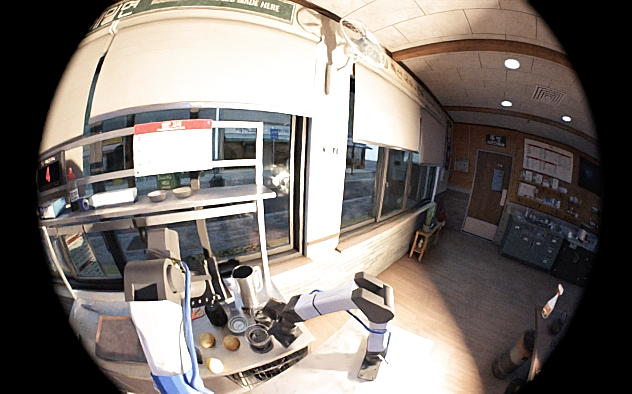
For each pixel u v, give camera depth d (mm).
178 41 376
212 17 408
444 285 1695
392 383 291
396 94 1376
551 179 1110
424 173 2412
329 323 1334
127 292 83
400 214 2094
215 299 253
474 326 921
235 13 448
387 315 296
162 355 61
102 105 228
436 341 939
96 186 331
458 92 1619
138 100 368
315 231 1192
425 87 1798
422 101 1805
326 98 986
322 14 763
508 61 511
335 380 335
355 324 598
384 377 325
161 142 435
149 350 55
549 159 1165
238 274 665
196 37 423
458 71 1134
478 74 995
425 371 664
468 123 2780
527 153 1676
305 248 1209
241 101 674
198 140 527
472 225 3051
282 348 469
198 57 476
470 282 1614
